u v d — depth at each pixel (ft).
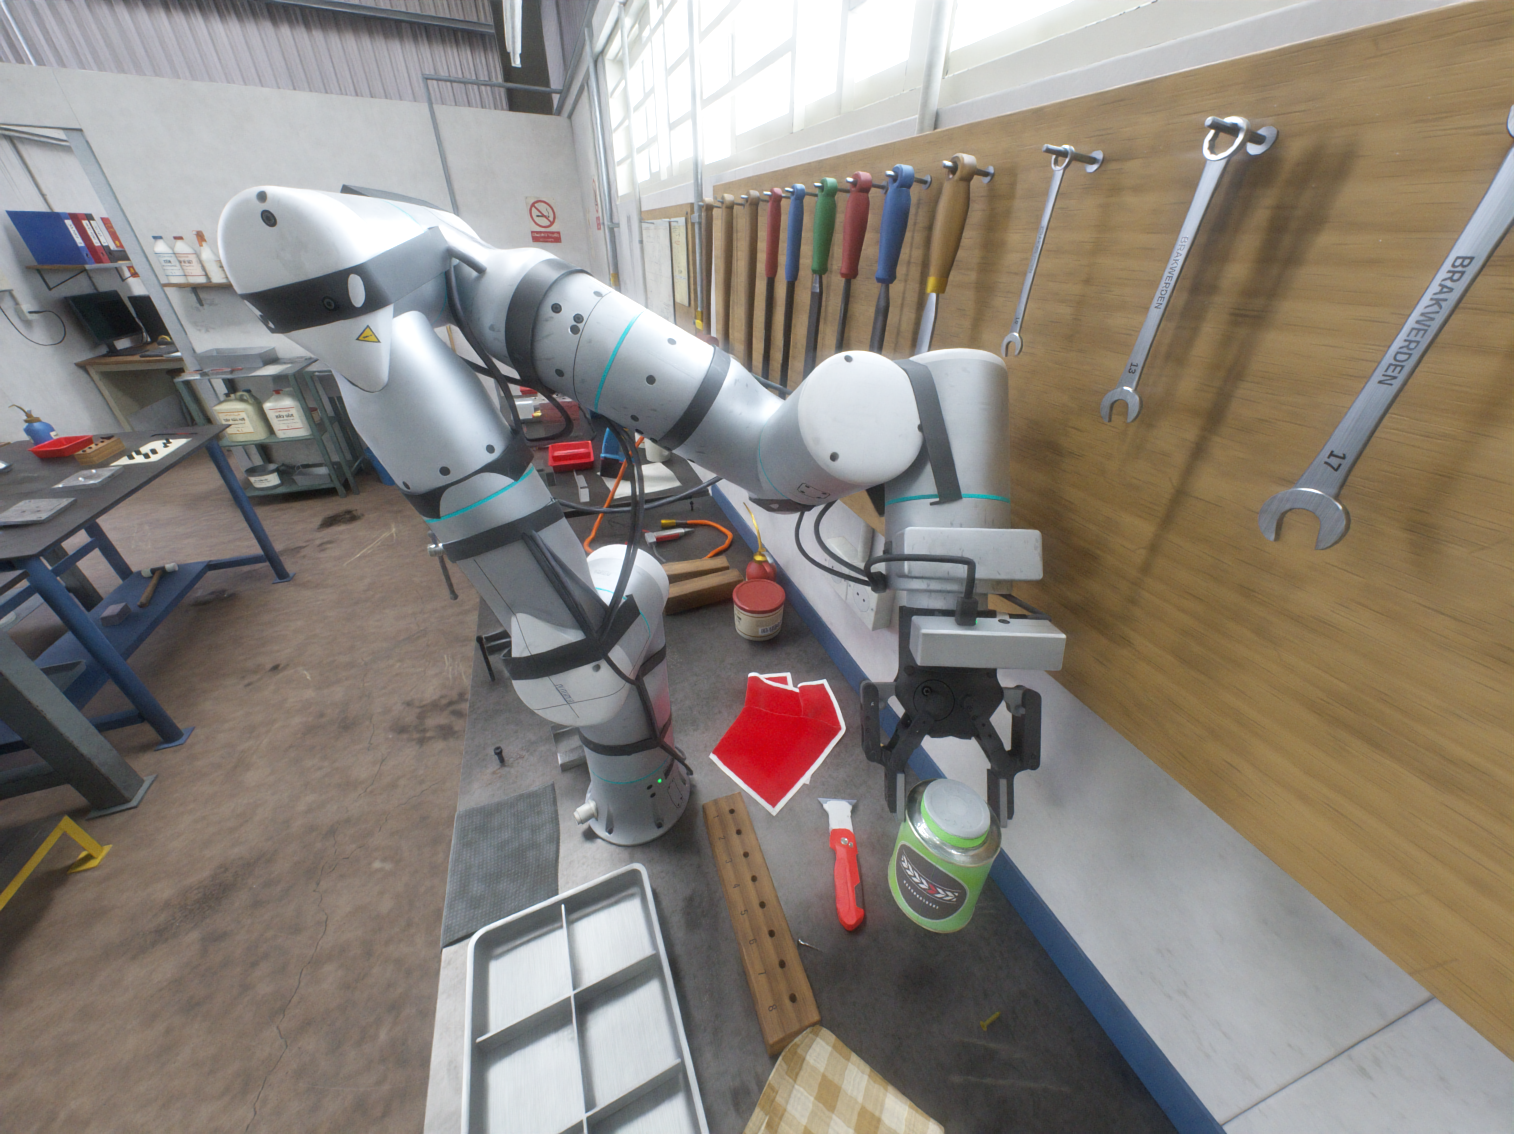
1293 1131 1.369
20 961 4.195
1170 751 1.359
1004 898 2.253
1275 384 1.035
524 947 2.060
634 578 1.977
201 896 4.627
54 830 4.560
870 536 2.754
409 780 5.643
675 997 1.837
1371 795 1.009
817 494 1.383
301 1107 3.530
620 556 2.051
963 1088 1.744
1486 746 0.865
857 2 2.241
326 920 4.486
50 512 5.189
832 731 2.937
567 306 1.341
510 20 5.714
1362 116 0.870
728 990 1.959
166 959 4.226
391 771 5.732
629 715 2.072
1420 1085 1.118
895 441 1.202
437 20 18.327
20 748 5.418
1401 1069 1.143
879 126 2.186
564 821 2.509
